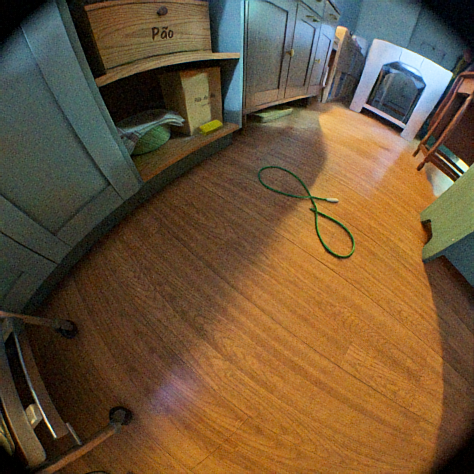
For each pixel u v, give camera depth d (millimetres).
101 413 190
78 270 359
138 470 129
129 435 175
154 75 464
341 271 359
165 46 223
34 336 247
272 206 461
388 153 731
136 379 243
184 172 548
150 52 214
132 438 172
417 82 813
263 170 548
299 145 659
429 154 549
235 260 378
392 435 139
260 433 195
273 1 205
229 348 284
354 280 346
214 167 558
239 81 391
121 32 138
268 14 249
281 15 269
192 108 417
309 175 541
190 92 371
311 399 225
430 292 307
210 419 212
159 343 285
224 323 309
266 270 365
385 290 327
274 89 557
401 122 952
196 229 422
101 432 117
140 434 180
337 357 263
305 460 152
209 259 380
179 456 163
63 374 217
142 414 205
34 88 82
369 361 248
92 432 158
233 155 599
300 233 414
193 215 446
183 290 343
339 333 288
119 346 274
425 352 227
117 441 161
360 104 1127
